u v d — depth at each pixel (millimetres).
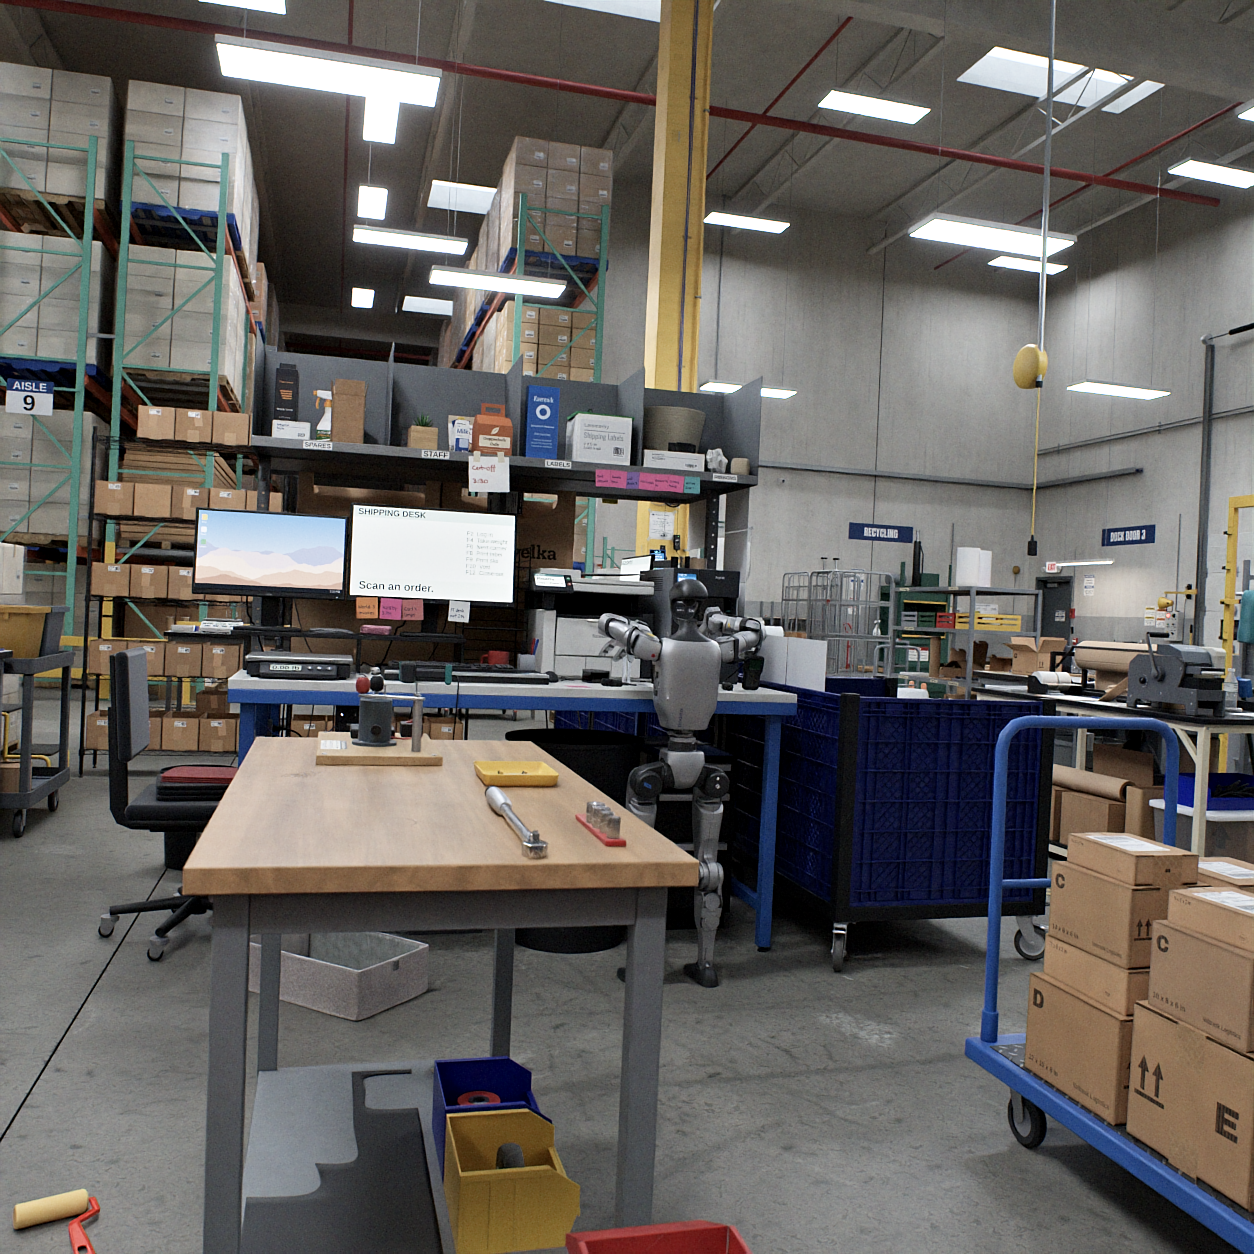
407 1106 2180
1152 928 2167
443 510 4127
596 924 1361
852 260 18312
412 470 4615
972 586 8117
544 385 4605
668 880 1350
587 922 1358
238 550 3926
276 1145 1993
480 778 1935
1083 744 6649
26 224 12854
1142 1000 2244
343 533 4027
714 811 3629
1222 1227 1891
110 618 11864
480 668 3855
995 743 3924
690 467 4329
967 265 18874
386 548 4061
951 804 3898
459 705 3619
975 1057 2646
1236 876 2397
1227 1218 1883
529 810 1650
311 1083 2261
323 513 4478
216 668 7152
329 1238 1702
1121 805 5384
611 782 3871
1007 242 8455
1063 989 2400
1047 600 18990
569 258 13321
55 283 11694
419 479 4938
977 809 3926
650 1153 1383
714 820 3622
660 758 3588
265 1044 2313
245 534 3936
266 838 1370
